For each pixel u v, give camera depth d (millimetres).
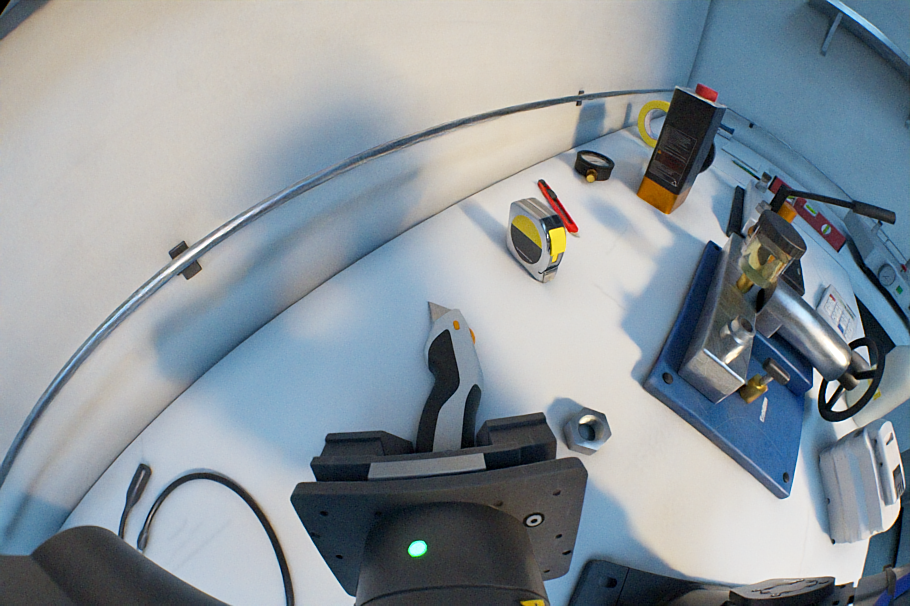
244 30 108
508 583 66
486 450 109
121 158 96
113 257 122
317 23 140
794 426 209
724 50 718
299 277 281
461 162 358
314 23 138
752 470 194
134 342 162
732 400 229
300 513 89
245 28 108
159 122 105
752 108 802
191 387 224
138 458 173
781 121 732
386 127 251
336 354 257
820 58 401
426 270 319
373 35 176
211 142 145
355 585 103
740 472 201
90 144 71
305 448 208
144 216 131
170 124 113
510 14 241
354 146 241
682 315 285
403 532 81
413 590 61
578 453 218
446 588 62
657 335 286
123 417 169
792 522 163
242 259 220
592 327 287
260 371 242
